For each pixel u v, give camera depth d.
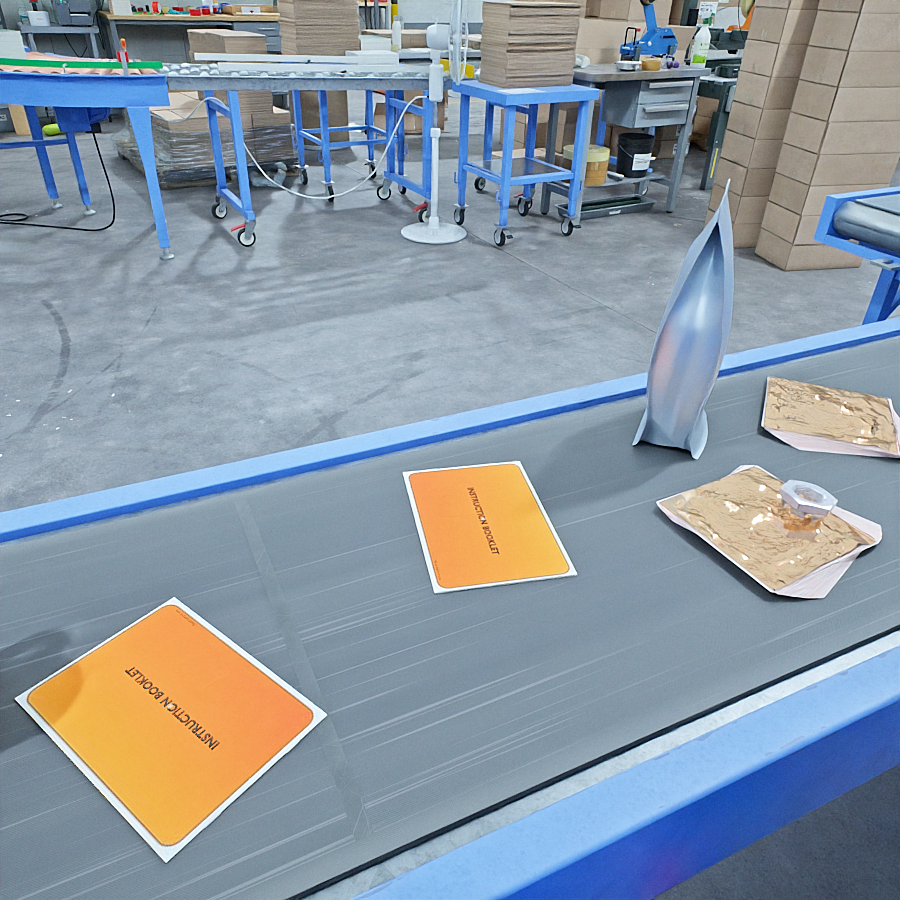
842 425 0.849
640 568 0.650
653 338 3.161
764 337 3.198
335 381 2.753
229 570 0.634
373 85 4.017
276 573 0.632
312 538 0.673
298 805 0.458
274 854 0.432
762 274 3.892
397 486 0.745
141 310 3.271
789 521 0.692
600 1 5.667
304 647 0.564
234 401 2.605
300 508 0.710
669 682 0.545
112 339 3.010
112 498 0.709
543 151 5.733
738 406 0.905
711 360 0.741
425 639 0.574
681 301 0.727
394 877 0.429
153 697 0.521
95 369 2.783
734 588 0.632
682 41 4.939
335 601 0.606
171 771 0.473
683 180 5.694
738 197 4.115
